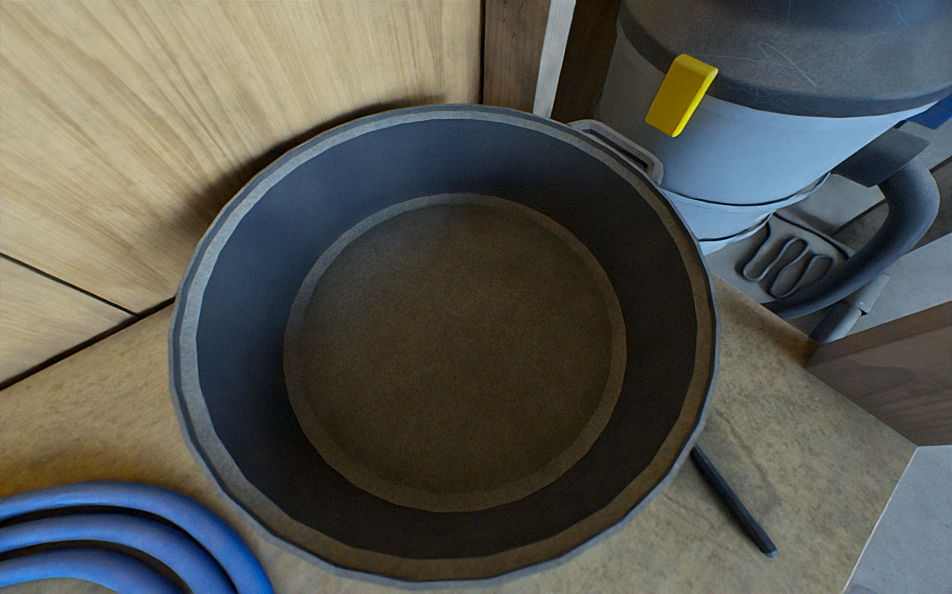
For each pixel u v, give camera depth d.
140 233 0.314
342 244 0.399
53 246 0.284
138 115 0.262
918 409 0.290
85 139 0.255
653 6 0.366
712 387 0.218
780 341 0.352
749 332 0.356
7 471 0.293
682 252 0.280
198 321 0.247
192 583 0.246
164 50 0.249
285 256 0.343
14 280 0.285
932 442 0.298
